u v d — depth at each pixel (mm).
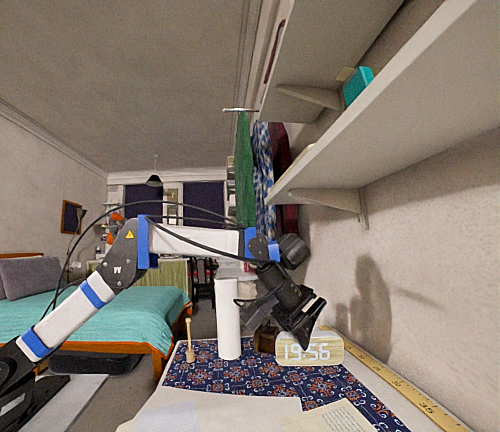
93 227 3437
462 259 221
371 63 356
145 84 1765
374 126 184
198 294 3620
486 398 202
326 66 399
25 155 1959
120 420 889
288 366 391
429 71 110
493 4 81
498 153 183
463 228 219
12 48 1220
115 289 304
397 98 139
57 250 2488
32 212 2076
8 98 1617
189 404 287
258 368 393
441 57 100
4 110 1696
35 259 1649
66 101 1782
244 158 746
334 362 372
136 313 1311
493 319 191
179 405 283
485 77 116
